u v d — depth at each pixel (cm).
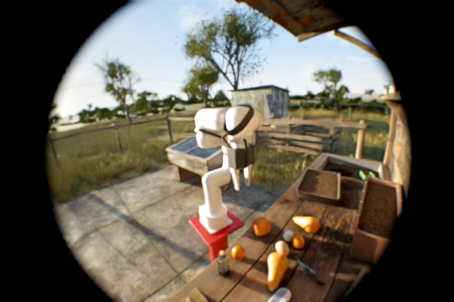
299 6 109.6
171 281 128.7
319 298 40.4
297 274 49.6
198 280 50.5
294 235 66.4
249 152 51.2
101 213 224.5
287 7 110.6
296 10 114.2
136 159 503.7
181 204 242.3
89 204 248.2
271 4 98.4
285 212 81.6
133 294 113.9
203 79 1990.4
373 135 614.1
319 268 50.4
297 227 70.7
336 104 1539.0
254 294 44.9
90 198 267.3
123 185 314.2
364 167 135.9
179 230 189.8
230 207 227.8
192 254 156.0
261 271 52.3
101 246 163.2
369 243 45.7
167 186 301.1
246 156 48.8
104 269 134.4
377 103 1420.4
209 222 76.8
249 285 47.8
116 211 229.6
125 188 301.3
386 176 104.8
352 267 47.7
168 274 134.7
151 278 130.3
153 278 130.4
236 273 52.4
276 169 357.9
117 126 556.7
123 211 229.5
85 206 241.7
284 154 449.5
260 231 64.8
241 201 240.0
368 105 1393.6
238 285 48.1
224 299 44.0
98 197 270.5
